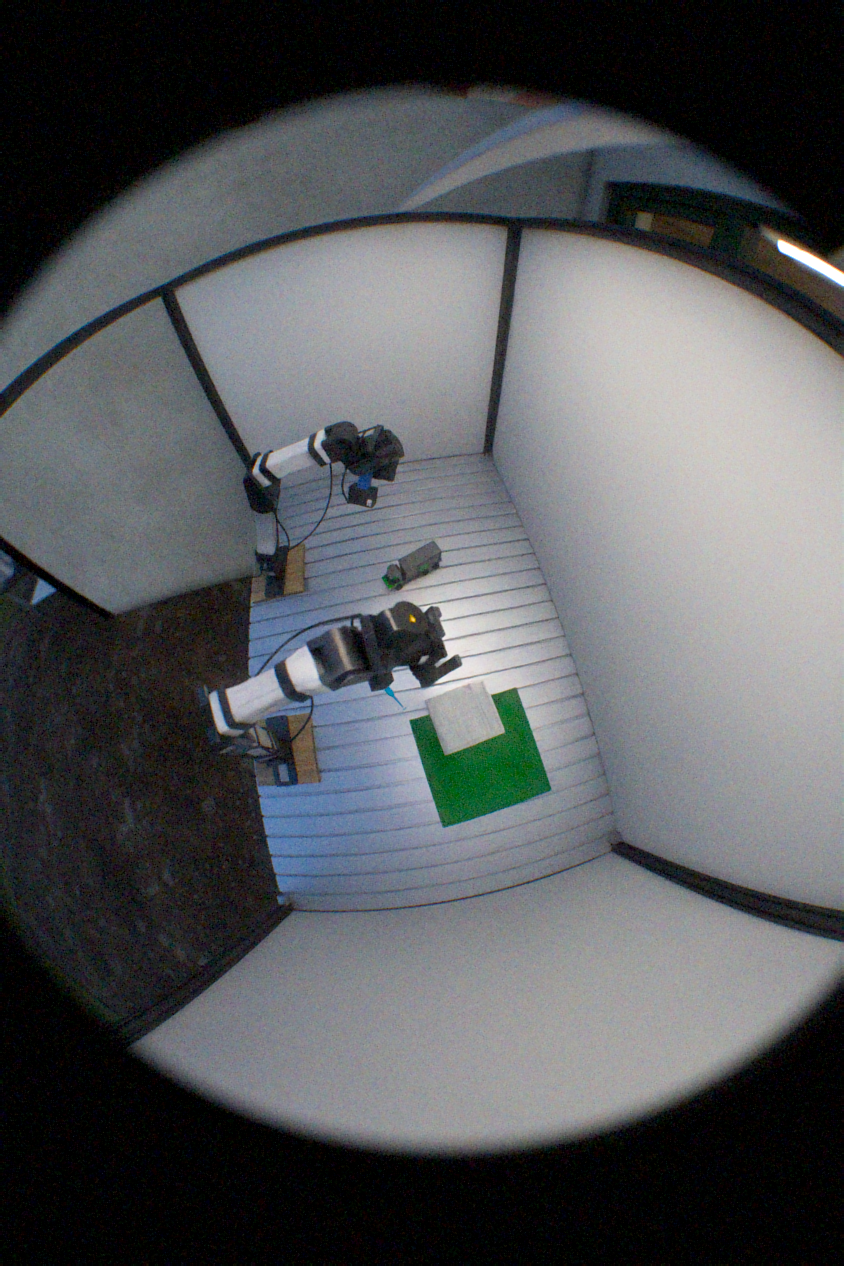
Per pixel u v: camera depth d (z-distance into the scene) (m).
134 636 1.706
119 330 0.359
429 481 1.154
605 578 0.651
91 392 0.472
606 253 0.257
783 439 0.181
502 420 1.000
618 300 0.309
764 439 0.206
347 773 0.756
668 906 0.329
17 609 1.773
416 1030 0.183
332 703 0.841
